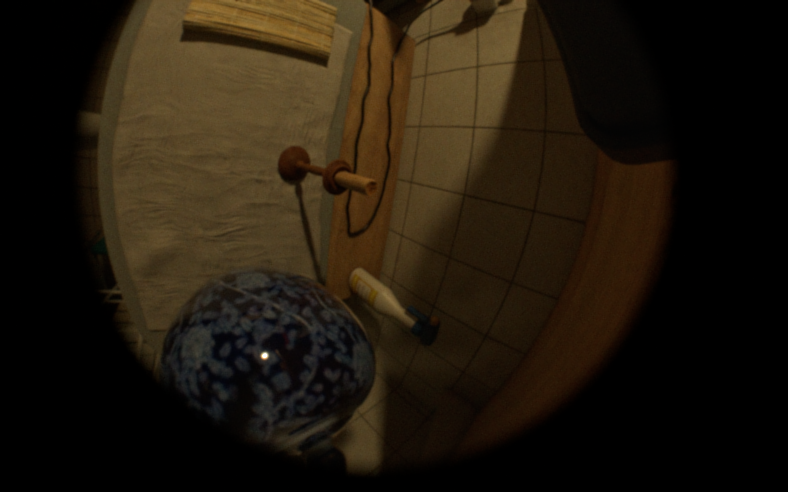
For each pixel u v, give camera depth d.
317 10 0.266
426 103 0.474
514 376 0.196
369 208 0.468
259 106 0.250
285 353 0.101
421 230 0.461
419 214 0.470
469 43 0.380
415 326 0.309
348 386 0.109
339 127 0.353
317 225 0.349
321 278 0.371
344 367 0.118
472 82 0.379
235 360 0.080
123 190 0.126
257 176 0.265
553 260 0.236
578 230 0.212
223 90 0.209
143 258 0.141
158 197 0.164
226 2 0.167
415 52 0.507
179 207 0.186
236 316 0.111
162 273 0.163
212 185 0.219
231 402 0.056
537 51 0.265
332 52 0.312
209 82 0.193
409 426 0.276
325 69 0.311
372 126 0.436
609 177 0.139
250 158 0.254
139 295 0.131
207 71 0.187
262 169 0.269
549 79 0.255
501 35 0.319
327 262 0.380
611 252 0.099
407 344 0.443
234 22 0.185
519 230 0.293
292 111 0.287
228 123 0.223
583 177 0.214
